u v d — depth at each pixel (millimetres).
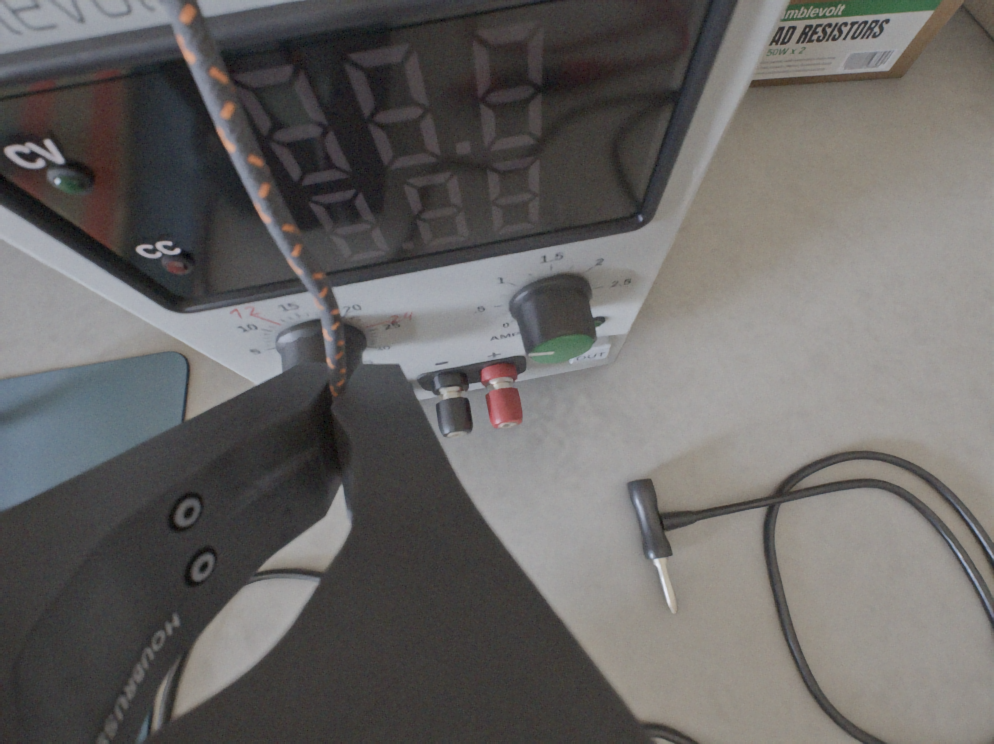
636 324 212
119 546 54
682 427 192
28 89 56
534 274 117
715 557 173
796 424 190
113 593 52
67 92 57
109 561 52
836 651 160
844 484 177
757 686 157
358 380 91
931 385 193
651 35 63
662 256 120
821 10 225
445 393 168
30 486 197
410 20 57
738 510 174
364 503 58
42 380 216
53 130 61
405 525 54
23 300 237
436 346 147
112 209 74
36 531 52
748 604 167
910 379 194
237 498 72
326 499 90
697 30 64
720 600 168
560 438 194
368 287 109
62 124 60
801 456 185
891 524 174
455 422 161
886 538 172
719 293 215
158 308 102
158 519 58
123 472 62
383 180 79
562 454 191
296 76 60
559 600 171
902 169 236
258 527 77
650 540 169
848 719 153
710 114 79
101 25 52
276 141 68
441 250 99
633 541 177
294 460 80
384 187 80
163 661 61
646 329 210
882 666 158
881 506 177
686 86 72
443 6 54
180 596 63
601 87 70
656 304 215
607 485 185
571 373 204
